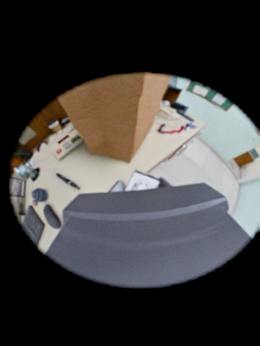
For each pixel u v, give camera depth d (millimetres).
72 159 241
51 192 192
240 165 1643
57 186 204
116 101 60
